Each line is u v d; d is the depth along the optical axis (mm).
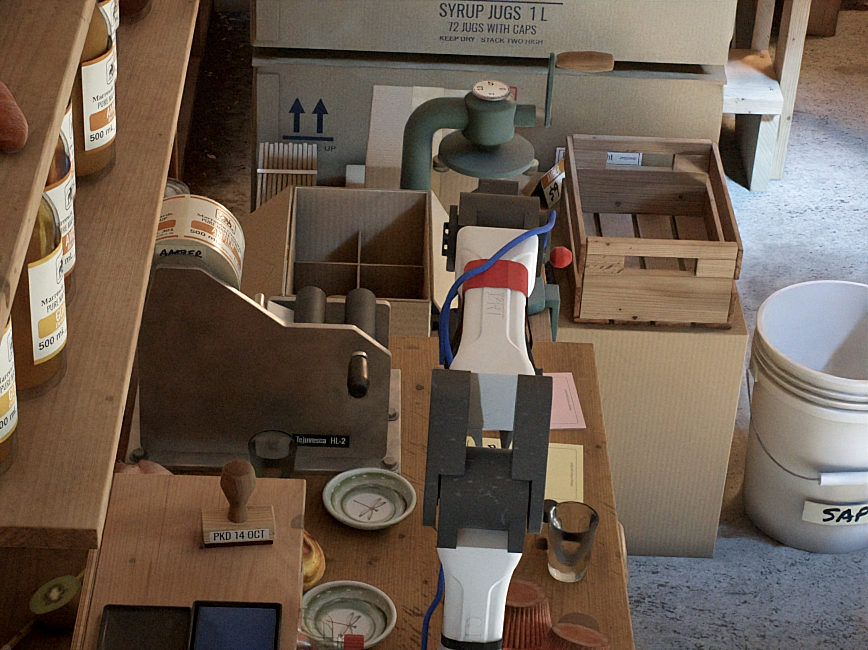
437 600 1721
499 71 3632
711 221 3504
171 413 2218
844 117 4915
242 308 2147
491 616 1664
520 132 3694
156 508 1846
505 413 1612
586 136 3518
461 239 1715
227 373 2191
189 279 2128
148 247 1728
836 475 3465
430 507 1592
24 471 1477
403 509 2178
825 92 5015
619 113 3676
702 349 3334
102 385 1566
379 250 2872
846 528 3563
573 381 2401
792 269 4349
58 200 1582
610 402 3389
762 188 4603
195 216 2156
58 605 1989
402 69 3626
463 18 3580
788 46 4475
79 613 1730
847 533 3570
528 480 1590
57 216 1588
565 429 2327
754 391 3563
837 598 3501
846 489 3510
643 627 3418
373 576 2108
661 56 3619
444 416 1574
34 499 1452
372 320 2269
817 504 3522
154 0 2111
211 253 2126
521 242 1710
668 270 3287
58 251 1501
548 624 1983
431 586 2100
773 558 3578
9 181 1094
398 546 2148
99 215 1765
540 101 3662
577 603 2090
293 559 1798
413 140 2894
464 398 1570
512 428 1622
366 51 3652
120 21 2069
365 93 3650
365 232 2857
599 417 2350
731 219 3326
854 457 3469
